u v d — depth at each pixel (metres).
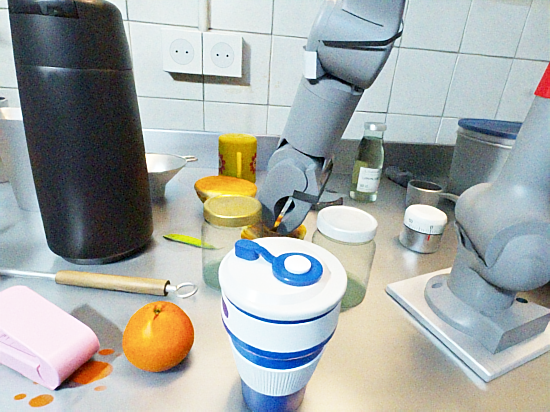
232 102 0.774
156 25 0.691
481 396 0.283
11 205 0.542
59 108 0.330
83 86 0.331
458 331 0.338
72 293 0.361
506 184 0.310
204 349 0.306
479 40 0.782
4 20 0.657
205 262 0.435
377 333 0.341
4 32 0.665
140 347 0.260
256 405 0.247
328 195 0.643
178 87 0.744
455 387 0.289
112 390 0.262
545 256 0.278
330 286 0.212
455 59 0.793
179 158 0.652
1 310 0.263
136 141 0.395
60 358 0.248
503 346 0.316
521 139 0.299
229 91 0.760
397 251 0.502
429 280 0.401
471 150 0.654
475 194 0.358
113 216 0.389
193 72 0.704
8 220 0.496
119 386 0.265
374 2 0.262
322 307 0.194
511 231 0.285
